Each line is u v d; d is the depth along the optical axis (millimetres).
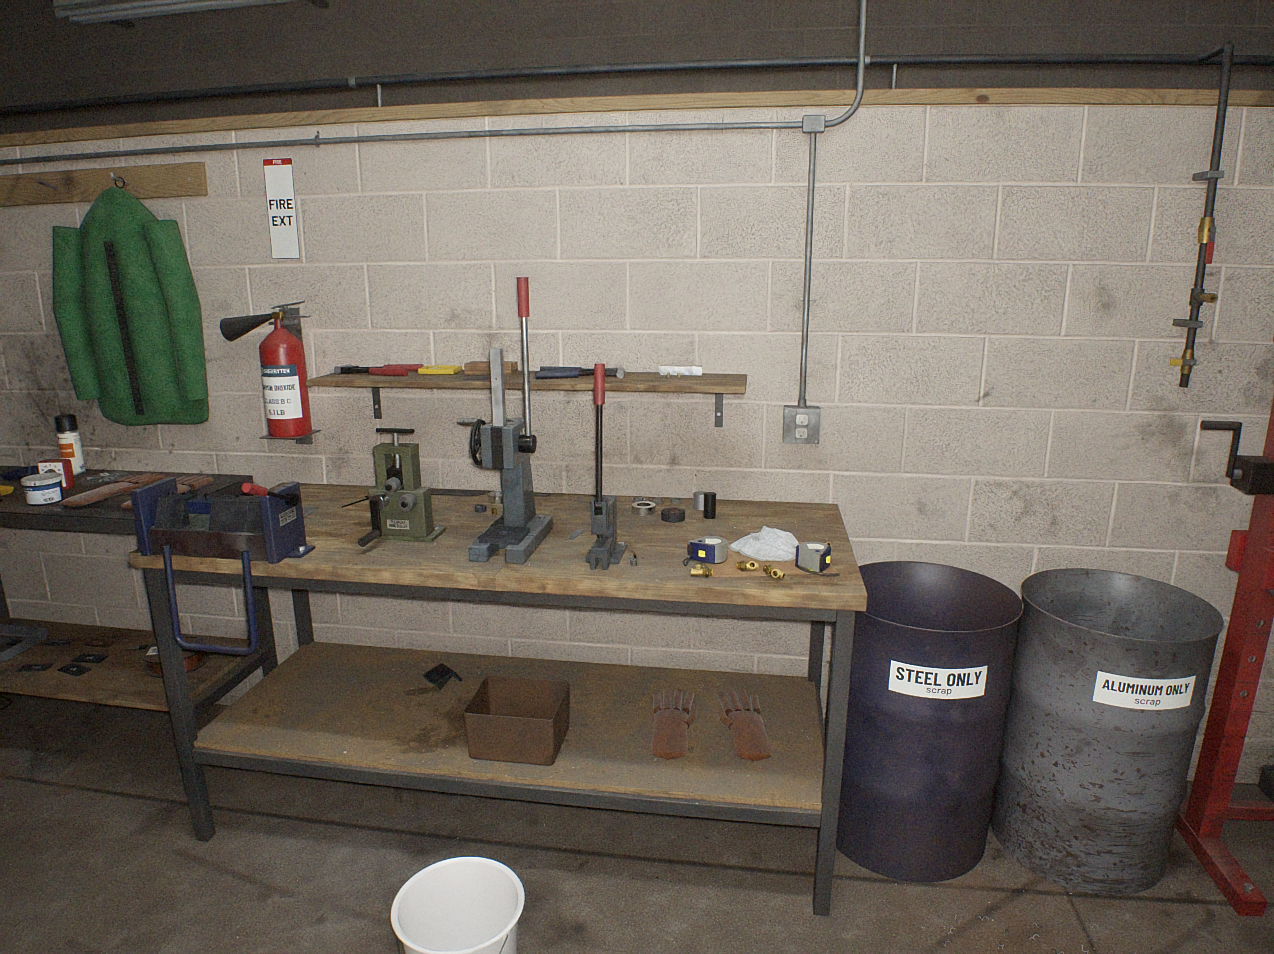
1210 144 1988
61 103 2482
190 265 2494
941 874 2044
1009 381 2216
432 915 1765
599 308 2335
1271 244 2024
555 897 2012
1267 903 1922
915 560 2385
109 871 2063
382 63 5174
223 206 2425
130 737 2689
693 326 2309
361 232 2383
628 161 2221
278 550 1884
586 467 2465
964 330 2200
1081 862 1979
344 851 2167
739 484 2407
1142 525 2258
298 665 2557
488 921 1802
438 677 2421
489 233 2327
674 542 2032
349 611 2724
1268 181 1988
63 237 2359
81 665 2558
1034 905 1957
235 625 2812
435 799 2395
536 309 2364
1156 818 1926
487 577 1819
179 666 2067
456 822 2293
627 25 4899
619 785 1961
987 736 1972
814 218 2185
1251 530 1945
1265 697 2329
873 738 2011
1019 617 1937
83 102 2471
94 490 2347
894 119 2091
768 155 2161
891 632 1921
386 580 1861
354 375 2324
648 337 2336
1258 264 2042
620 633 2591
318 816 2309
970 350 2210
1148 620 2173
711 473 2411
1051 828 2012
